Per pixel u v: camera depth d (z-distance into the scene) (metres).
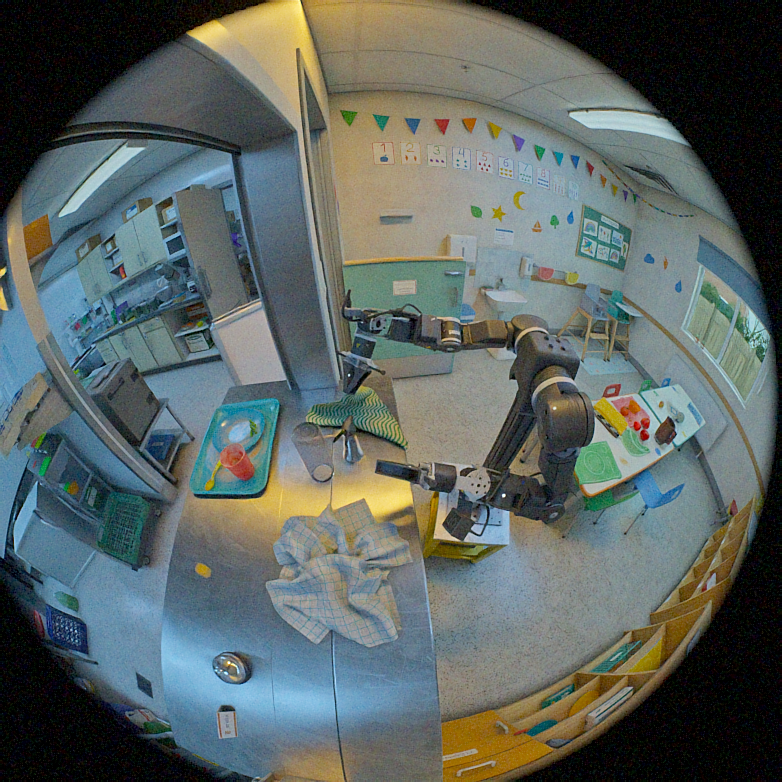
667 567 0.550
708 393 0.853
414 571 0.431
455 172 1.534
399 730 0.158
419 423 1.888
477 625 0.853
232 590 0.395
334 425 0.725
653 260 1.368
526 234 1.899
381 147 1.387
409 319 0.617
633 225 1.426
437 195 1.710
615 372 2.145
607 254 1.843
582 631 0.606
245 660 0.273
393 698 0.225
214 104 0.112
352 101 1.031
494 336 0.569
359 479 0.602
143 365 2.622
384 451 0.657
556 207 1.615
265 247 0.519
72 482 0.967
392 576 0.427
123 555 0.853
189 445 1.852
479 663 0.681
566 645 0.584
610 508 1.119
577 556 0.976
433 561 1.163
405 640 0.324
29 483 1.015
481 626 0.844
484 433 1.762
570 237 1.826
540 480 1.416
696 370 1.059
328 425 0.736
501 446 0.631
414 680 0.254
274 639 0.322
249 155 0.342
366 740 0.138
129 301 2.455
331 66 0.533
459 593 1.008
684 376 1.240
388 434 0.668
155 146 0.771
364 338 0.607
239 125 0.209
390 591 0.403
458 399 2.038
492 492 0.433
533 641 0.688
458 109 1.041
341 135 1.287
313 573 0.392
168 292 2.093
